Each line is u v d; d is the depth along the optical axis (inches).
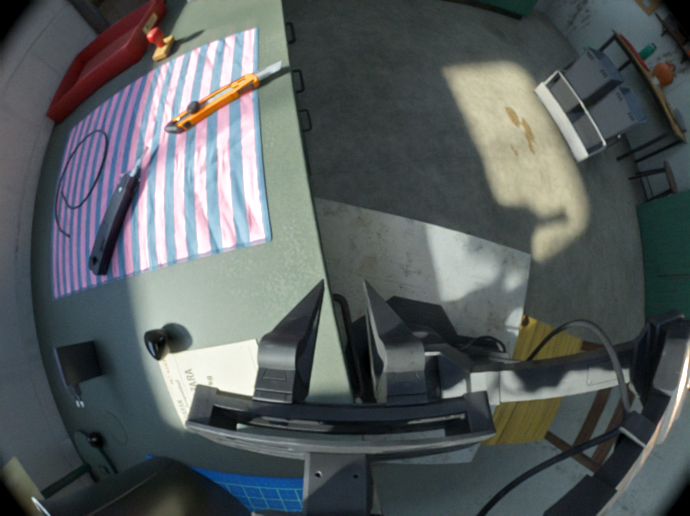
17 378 5.47
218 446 9.50
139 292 10.05
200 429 3.39
